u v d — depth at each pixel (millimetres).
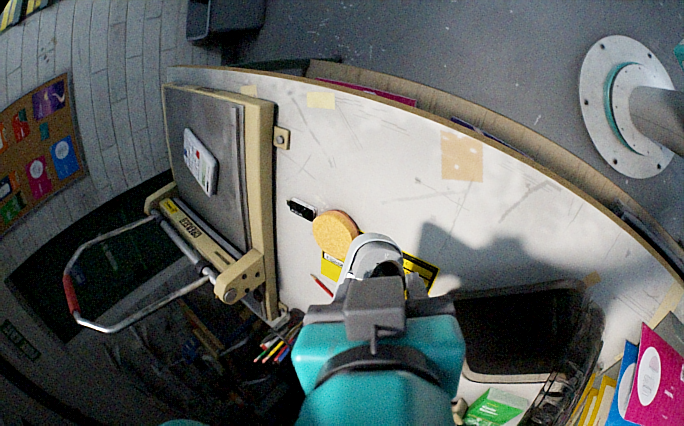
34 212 658
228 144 451
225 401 3056
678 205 416
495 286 333
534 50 641
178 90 481
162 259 1887
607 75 465
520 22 610
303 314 674
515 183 260
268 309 709
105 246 1338
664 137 251
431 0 749
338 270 510
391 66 1003
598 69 484
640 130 404
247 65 739
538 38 604
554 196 236
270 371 1824
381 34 943
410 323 145
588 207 212
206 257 582
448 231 341
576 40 506
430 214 346
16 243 549
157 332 1878
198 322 1706
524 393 380
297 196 479
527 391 373
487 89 834
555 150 622
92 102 796
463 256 344
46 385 697
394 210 376
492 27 687
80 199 953
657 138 299
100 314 1373
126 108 1009
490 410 415
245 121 402
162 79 1116
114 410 1462
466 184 298
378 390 92
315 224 443
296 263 585
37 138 548
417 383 96
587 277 239
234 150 435
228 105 402
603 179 545
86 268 1218
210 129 466
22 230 587
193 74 497
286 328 634
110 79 825
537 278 288
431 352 123
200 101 446
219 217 610
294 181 465
